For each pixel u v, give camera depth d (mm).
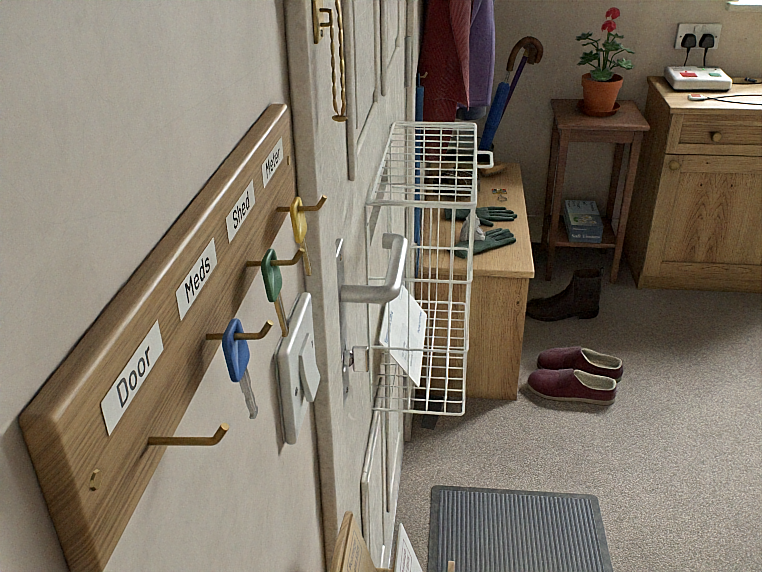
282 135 466
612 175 2817
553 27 2658
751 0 2557
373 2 955
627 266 2895
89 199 251
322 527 756
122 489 259
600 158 2883
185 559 360
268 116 451
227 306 369
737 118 2367
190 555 367
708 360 2359
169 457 334
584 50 2686
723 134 2405
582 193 2964
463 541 1752
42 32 219
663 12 2591
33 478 225
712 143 2424
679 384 2257
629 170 2550
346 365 819
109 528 251
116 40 265
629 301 2672
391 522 1735
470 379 2184
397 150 1447
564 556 1710
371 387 1146
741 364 2339
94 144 253
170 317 296
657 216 2566
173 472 339
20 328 215
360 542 660
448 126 1260
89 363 235
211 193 351
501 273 1978
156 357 283
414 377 1213
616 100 2701
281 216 473
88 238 252
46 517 233
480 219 2209
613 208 2884
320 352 642
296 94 527
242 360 345
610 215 2900
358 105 844
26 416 214
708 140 2421
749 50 2621
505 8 2645
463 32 1643
